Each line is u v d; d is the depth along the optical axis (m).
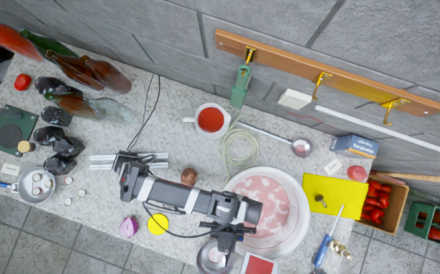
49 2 0.664
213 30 0.503
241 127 1.031
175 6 0.464
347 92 0.542
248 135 1.013
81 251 1.765
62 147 0.935
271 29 0.428
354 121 0.723
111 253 1.762
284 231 0.954
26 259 1.762
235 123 1.032
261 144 1.024
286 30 0.416
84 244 1.769
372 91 0.497
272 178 0.994
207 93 1.044
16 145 1.015
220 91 0.961
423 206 1.668
